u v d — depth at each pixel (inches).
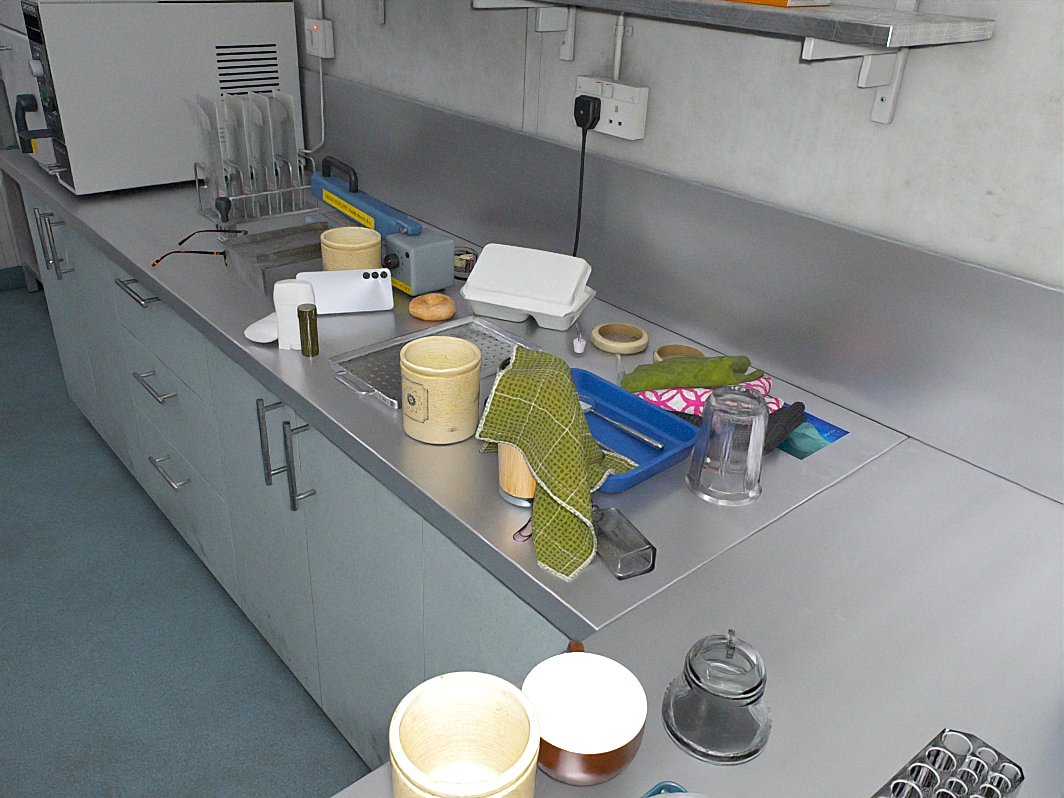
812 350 53.57
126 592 86.53
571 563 38.41
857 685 33.09
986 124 43.00
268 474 59.54
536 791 28.30
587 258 66.41
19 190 147.18
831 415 52.05
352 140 87.40
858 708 32.09
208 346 66.20
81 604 84.73
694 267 58.77
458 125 73.80
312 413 50.49
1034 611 37.35
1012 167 42.66
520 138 68.35
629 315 64.14
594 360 57.08
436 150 77.16
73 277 92.47
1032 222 42.67
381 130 82.92
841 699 32.43
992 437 46.60
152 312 74.60
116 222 76.97
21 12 78.22
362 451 46.86
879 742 30.76
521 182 69.73
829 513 43.03
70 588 86.63
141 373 82.73
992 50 41.88
